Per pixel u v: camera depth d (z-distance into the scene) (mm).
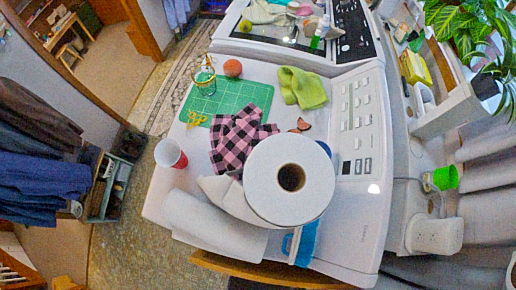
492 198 186
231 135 547
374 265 294
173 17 1556
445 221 279
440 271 264
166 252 1204
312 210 241
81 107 934
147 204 489
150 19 1340
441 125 397
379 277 530
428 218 404
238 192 290
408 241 384
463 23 187
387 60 711
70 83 765
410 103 566
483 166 269
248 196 245
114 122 1352
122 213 1279
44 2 851
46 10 978
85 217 843
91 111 1047
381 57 518
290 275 501
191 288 1112
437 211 422
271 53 653
